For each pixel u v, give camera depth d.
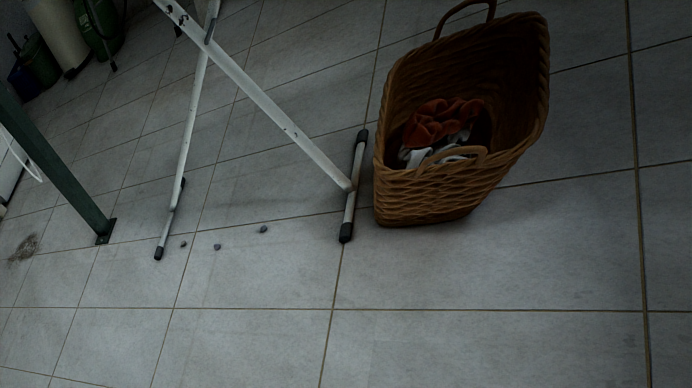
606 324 0.544
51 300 1.403
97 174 1.565
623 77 0.646
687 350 0.493
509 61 0.648
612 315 0.544
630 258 0.556
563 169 0.645
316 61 1.083
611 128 0.629
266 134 1.087
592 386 0.529
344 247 0.819
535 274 0.613
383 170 0.640
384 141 0.785
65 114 2.008
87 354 1.171
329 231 0.855
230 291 0.949
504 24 0.619
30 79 2.322
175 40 1.622
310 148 0.756
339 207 0.863
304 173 0.957
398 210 0.711
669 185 0.562
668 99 0.600
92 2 1.599
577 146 0.646
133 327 1.099
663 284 0.527
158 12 1.824
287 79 1.124
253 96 0.682
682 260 0.525
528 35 0.605
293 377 0.775
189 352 0.950
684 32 0.621
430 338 0.663
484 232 0.677
